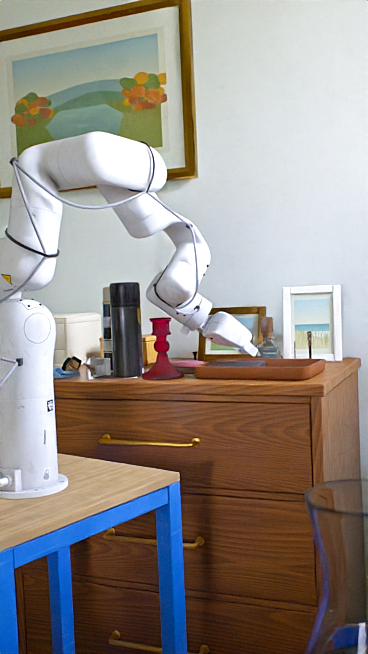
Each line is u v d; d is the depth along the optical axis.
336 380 1.394
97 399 1.470
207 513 1.392
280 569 1.343
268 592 1.355
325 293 1.653
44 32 1.949
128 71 1.867
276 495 1.336
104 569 1.489
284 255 1.763
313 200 1.727
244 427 1.350
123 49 1.868
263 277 1.788
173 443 1.371
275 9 1.730
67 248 1.996
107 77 1.891
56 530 1.005
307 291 1.656
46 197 1.136
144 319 1.921
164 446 1.379
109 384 1.441
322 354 1.629
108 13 1.866
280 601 1.350
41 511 1.038
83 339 1.798
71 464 1.318
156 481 1.179
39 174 1.158
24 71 1.986
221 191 1.814
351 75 1.673
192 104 1.798
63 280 2.009
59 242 2.005
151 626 1.456
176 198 1.862
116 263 1.941
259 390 1.321
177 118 1.824
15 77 1.999
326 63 1.693
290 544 1.332
